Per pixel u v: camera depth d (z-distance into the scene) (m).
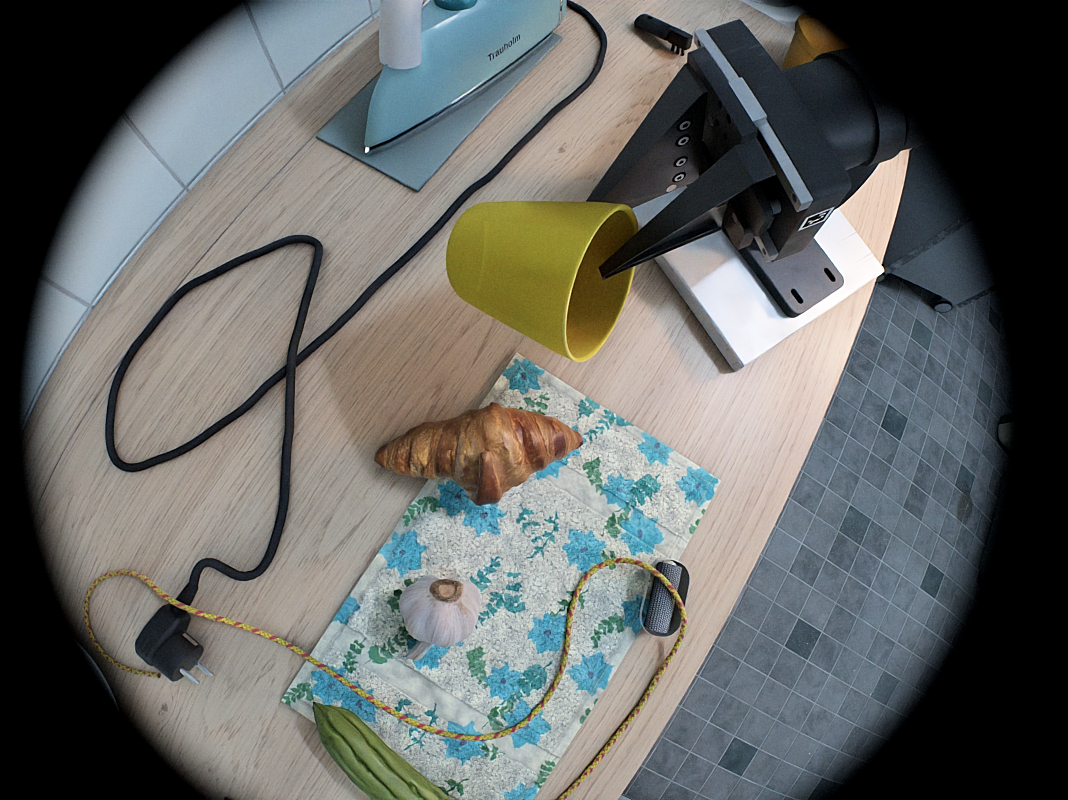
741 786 1.097
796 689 1.161
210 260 0.371
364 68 0.424
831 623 1.204
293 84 0.419
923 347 1.409
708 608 0.336
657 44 0.454
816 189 0.156
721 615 0.336
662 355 0.376
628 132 0.422
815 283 0.369
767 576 1.224
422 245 0.379
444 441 0.305
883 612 1.217
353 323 0.366
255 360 0.356
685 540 0.342
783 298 0.364
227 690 0.303
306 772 0.295
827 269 0.375
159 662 0.272
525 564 0.332
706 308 0.368
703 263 0.377
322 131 0.400
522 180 0.403
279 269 0.373
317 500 0.337
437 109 0.397
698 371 0.375
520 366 0.363
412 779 0.271
